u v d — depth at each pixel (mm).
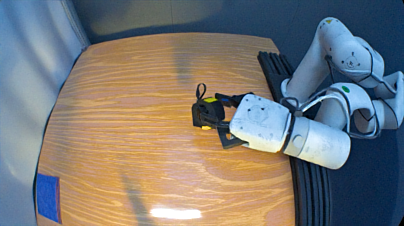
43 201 265
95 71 577
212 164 387
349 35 151
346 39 155
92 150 398
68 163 366
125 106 481
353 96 153
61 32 483
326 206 252
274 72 512
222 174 373
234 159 393
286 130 211
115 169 373
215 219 310
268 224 289
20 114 283
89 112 468
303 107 212
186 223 305
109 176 361
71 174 349
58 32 460
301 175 318
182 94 504
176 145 415
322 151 172
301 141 184
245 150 405
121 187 348
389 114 109
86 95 508
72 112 468
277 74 507
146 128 441
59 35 474
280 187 342
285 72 515
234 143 251
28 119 328
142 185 355
